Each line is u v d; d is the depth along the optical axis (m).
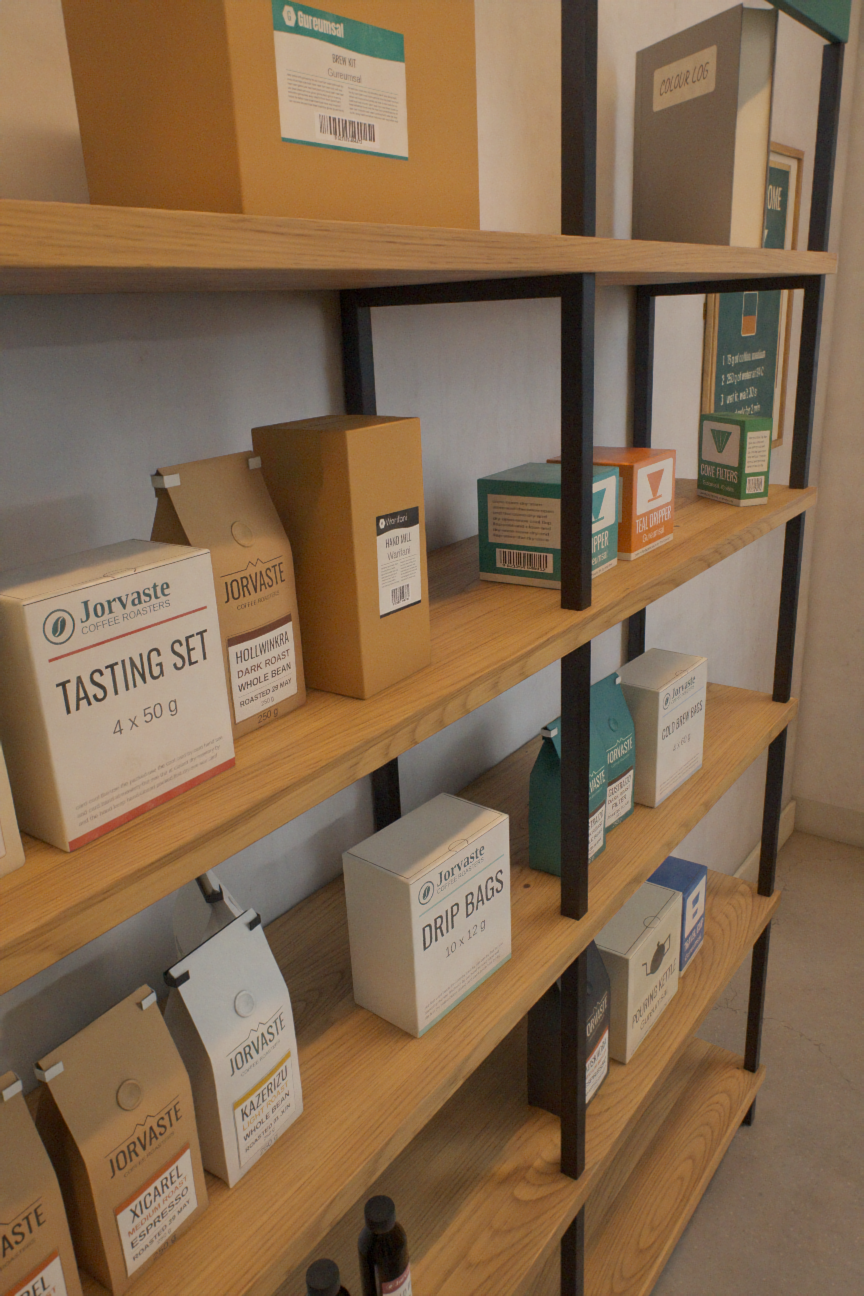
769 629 2.619
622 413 1.700
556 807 1.186
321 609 0.796
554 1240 1.201
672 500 1.266
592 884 1.202
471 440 1.341
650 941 1.450
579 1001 1.172
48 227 0.462
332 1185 0.802
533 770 1.193
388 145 0.724
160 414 0.919
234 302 0.968
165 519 0.700
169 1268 0.738
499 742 1.539
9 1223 0.634
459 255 0.724
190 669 0.643
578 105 0.856
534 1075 1.362
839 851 3.004
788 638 1.670
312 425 0.775
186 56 0.631
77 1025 0.957
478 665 0.868
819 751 3.012
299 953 1.097
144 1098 0.711
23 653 0.550
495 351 1.353
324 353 1.082
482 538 1.121
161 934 1.027
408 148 0.741
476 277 0.880
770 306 2.169
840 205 2.517
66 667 0.565
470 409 1.327
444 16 0.745
